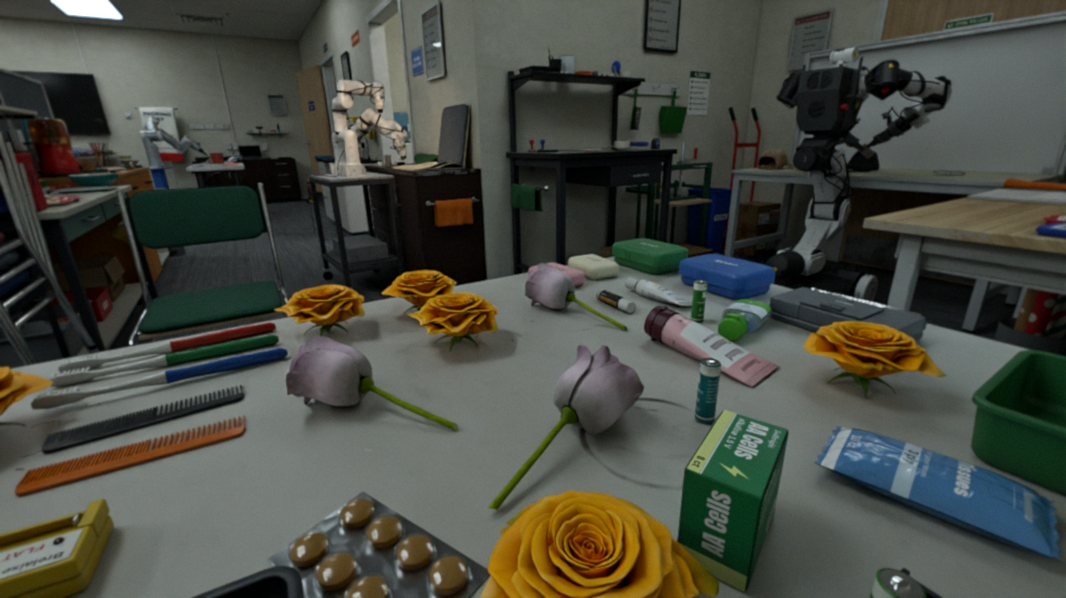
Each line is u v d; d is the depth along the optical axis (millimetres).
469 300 490
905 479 268
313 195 3267
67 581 225
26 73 6459
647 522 203
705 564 231
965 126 2731
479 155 2895
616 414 333
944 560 238
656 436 341
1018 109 2538
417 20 3344
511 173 2985
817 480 294
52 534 251
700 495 222
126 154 7280
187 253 4451
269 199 8100
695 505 226
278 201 8224
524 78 2690
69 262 1723
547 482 298
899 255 1195
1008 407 349
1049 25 2390
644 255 740
